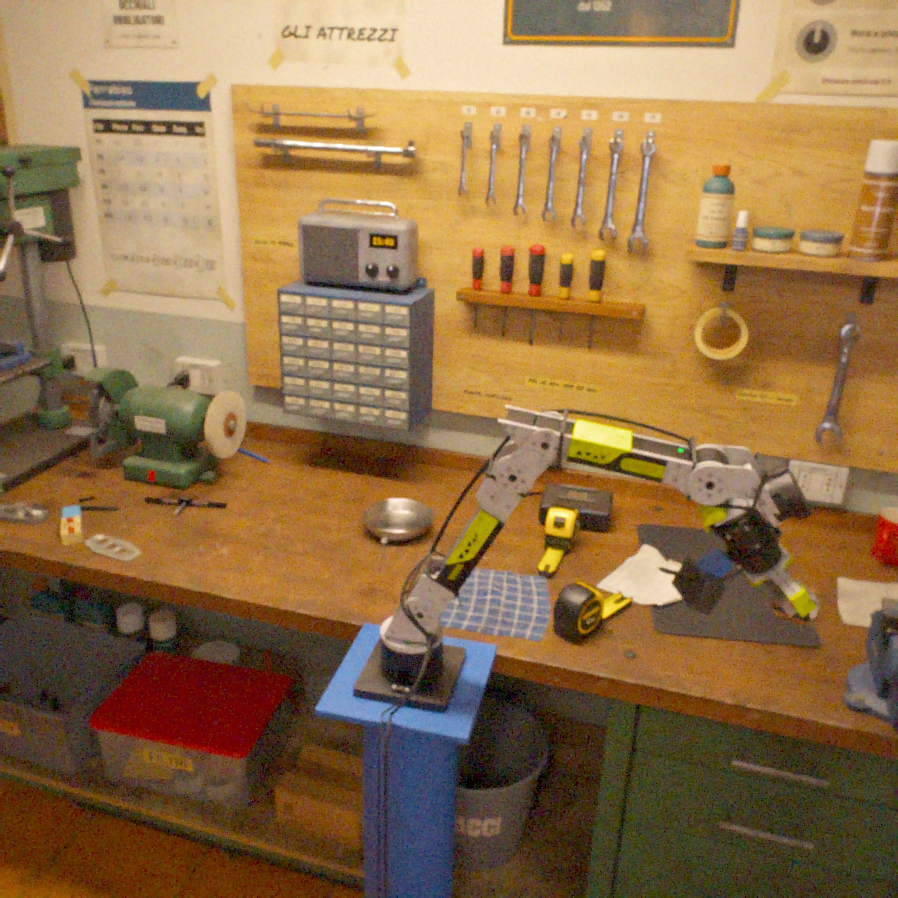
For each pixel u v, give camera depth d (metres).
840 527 1.870
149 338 2.250
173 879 2.052
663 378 1.857
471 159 1.809
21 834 2.158
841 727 1.289
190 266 2.131
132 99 2.015
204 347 2.210
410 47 1.790
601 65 1.696
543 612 1.538
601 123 1.708
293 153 1.919
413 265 1.854
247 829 1.885
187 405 1.909
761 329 1.760
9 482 1.910
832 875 1.484
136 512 1.843
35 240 1.981
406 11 1.767
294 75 1.884
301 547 1.728
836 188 1.627
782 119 1.612
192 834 1.923
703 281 1.760
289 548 1.722
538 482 2.044
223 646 2.330
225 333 2.176
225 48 1.908
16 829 2.172
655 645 1.459
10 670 2.309
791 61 1.596
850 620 1.545
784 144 1.626
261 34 1.873
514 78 1.752
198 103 1.972
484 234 1.859
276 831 1.882
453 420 2.076
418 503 1.845
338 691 1.284
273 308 2.077
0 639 2.259
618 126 1.700
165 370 2.272
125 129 2.049
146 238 2.140
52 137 2.118
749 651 1.451
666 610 1.551
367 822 1.393
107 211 2.146
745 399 1.822
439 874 1.414
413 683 1.273
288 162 1.929
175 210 2.088
